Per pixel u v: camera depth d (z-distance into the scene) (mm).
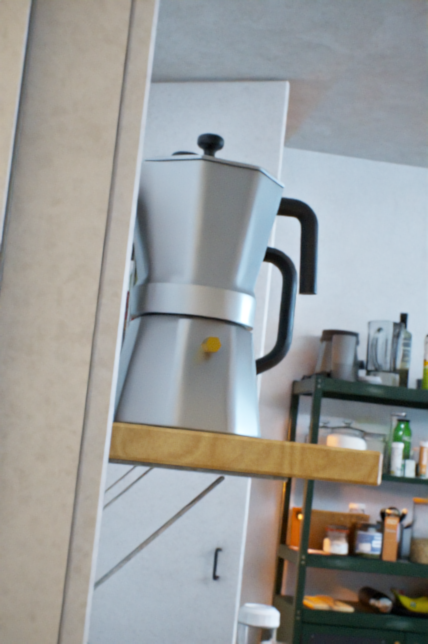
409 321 4160
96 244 469
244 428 638
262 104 2696
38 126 470
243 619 2047
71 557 459
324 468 608
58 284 465
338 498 4049
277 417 4044
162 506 2628
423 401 3752
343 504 4050
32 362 460
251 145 2689
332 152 4152
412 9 2832
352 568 3656
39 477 456
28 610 450
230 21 2386
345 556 3683
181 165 637
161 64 2691
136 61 484
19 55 459
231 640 2530
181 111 2761
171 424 613
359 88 3443
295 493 4026
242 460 601
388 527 3726
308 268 693
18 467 455
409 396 3746
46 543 454
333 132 3910
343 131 3887
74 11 478
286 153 4151
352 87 3441
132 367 637
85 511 461
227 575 2555
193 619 2565
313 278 693
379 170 4202
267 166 2669
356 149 4083
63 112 473
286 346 799
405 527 3893
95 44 478
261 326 2615
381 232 4178
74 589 457
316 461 607
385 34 3008
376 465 613
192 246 635
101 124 475
